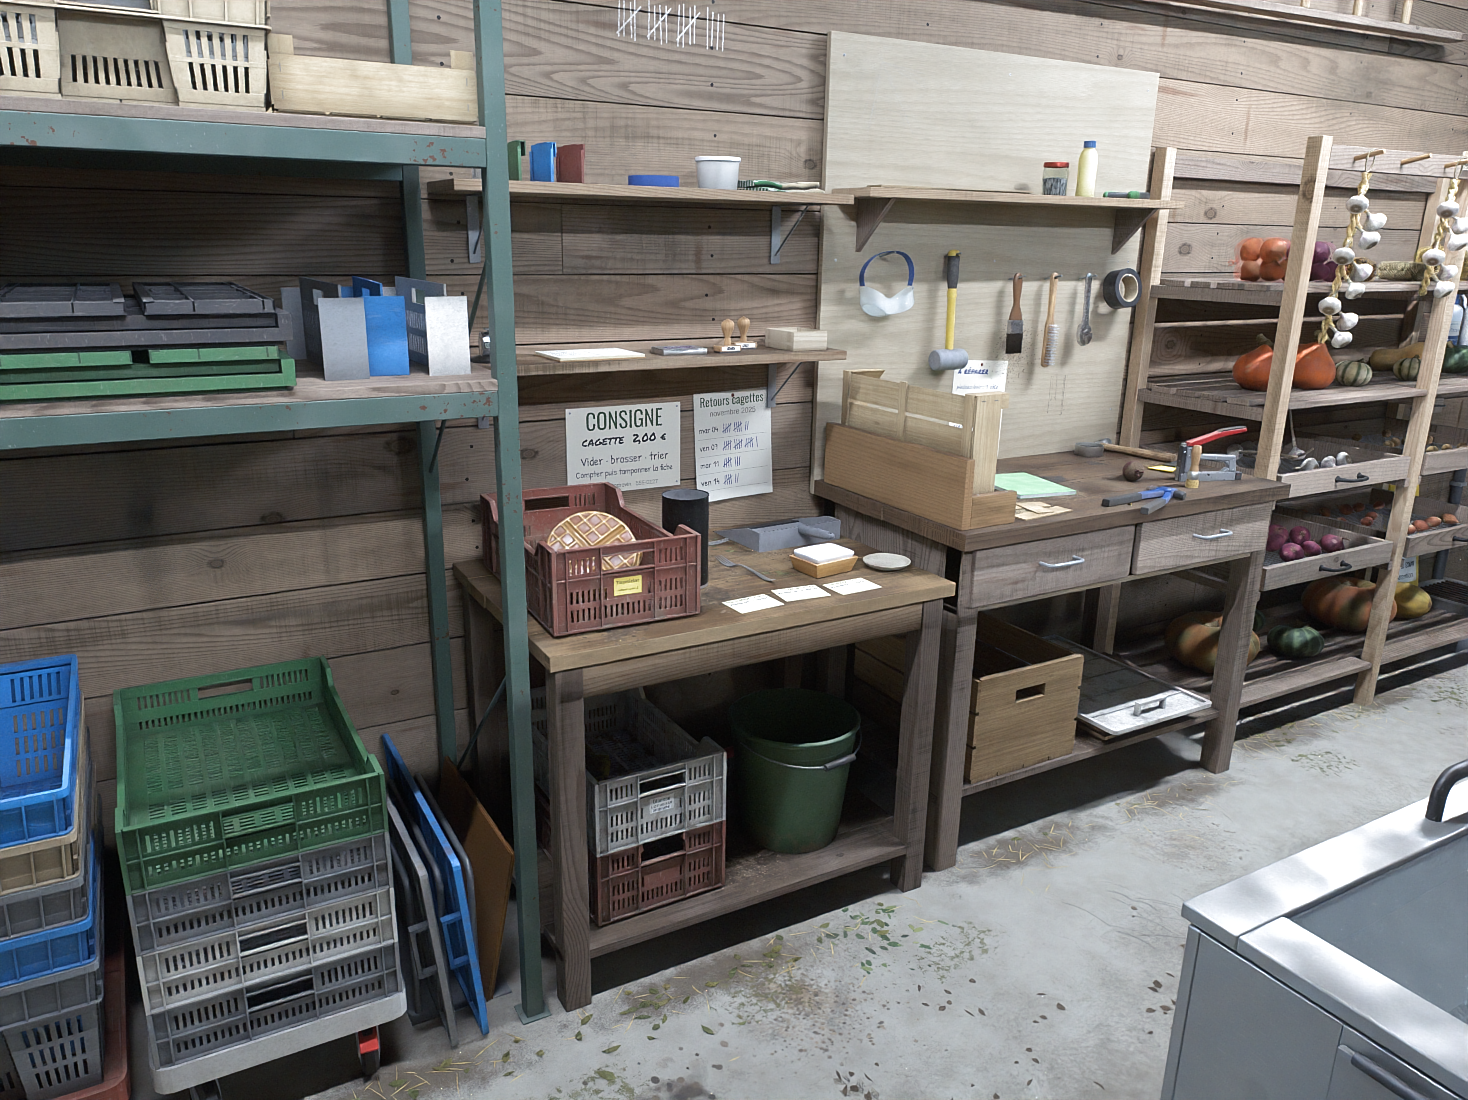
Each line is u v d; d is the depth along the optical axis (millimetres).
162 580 2140
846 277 2725
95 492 2041
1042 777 3091
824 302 2712
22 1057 1648
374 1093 1918
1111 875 2618
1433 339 3266
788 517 2869
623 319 2486
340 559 2305
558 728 1946
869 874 2605
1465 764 972
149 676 2175
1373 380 3503
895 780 3060
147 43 1419
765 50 2489
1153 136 3173
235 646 2244
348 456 2256
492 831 2179
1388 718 3517
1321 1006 751
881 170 2695
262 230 2067
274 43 1509
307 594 2290
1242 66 3281
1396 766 3193
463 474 2391
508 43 2203
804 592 2242
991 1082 1968
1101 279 3174
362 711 2416
